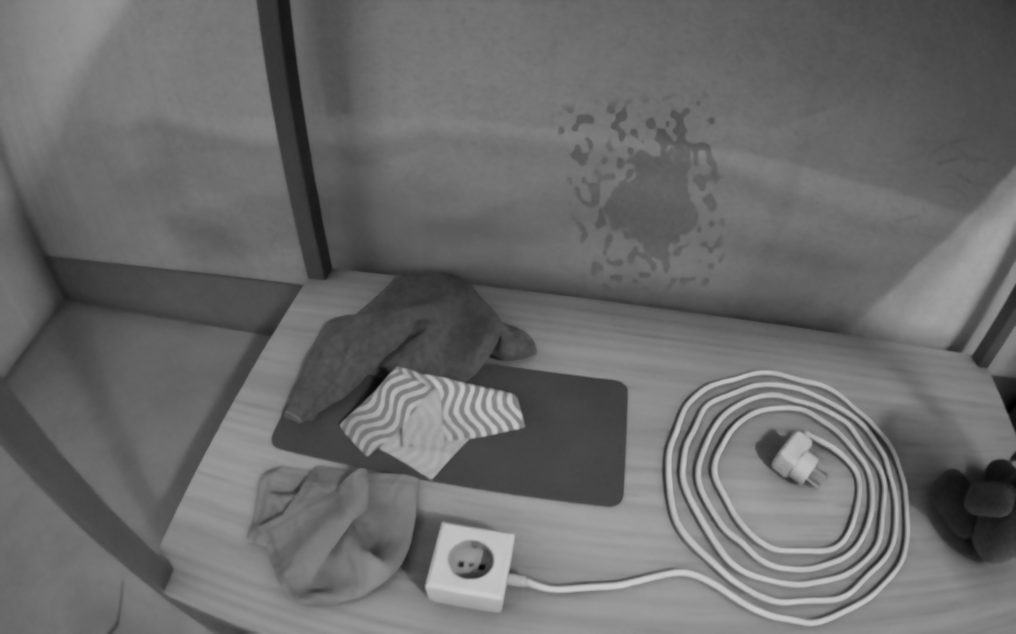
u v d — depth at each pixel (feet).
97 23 1.987
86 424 2.753
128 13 1.954
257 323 3.298
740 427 2.015
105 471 2.532
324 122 2.296
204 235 2.879
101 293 3.442
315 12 1.935
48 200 2.895
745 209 2.228
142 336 3.329
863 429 1.964
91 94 2.291
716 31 1.741
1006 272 2.028
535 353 2.285
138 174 2.641
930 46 1.489
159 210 2.803
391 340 2.118
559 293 2.741
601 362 2.268
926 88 1.614
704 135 2.045
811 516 1.706
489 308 2.312
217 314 3.318
